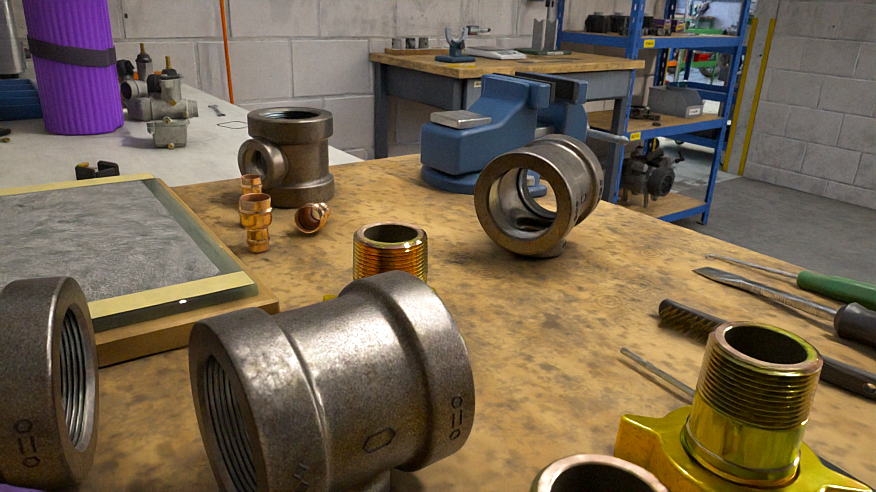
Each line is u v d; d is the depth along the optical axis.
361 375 0.228
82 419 0.280
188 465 0.290
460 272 0.501
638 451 0.287
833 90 3.932
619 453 0.294
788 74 4.124
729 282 0.494
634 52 2.686
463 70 2.047
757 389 0.240
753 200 3.955
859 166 3.899
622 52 3.330
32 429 0.222
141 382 0.348
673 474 0.261
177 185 0.755
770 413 0.241
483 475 0.291
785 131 4.211
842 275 2.895
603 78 2.499
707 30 7.023
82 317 0.280
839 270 2.949
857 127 3.864
